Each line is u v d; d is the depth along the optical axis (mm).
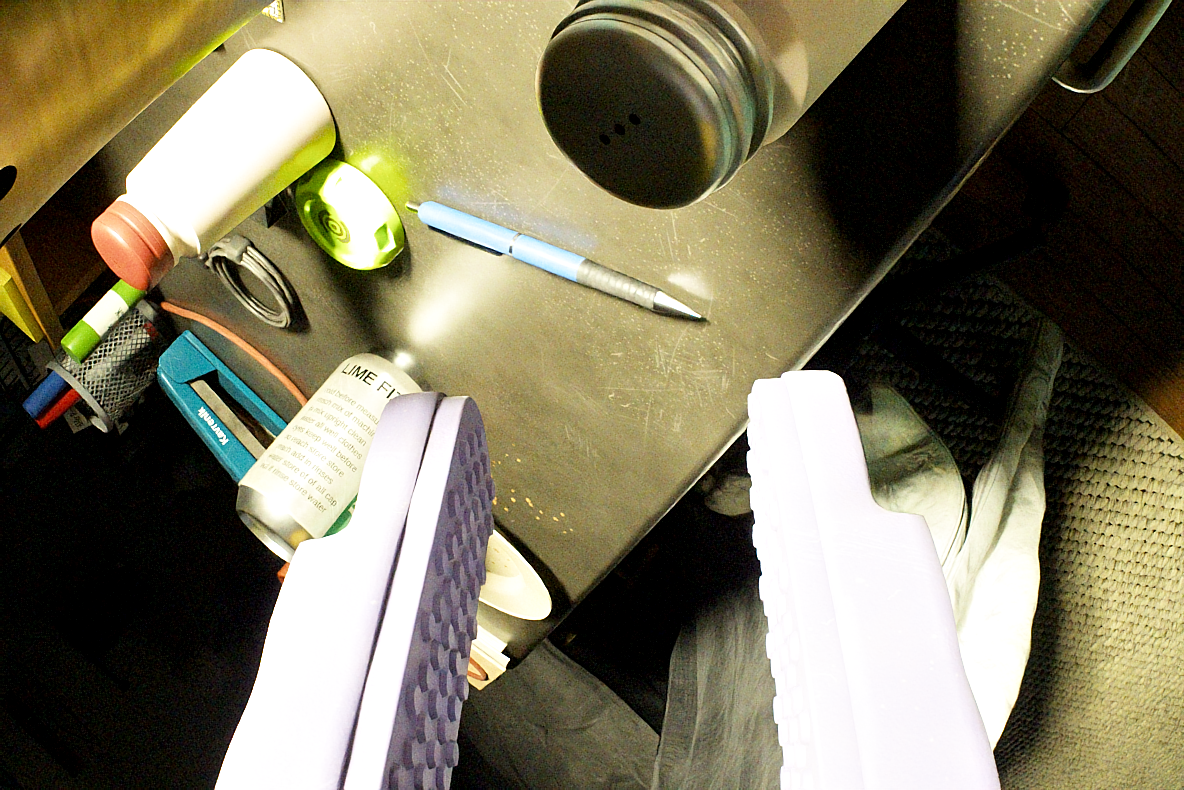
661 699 1918
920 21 217
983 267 1035
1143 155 892
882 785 63
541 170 350
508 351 466
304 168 404
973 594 859
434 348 509
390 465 101
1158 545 1315
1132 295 1040
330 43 360
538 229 378
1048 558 1521
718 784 920
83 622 3623
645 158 155
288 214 491
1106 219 990
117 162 576
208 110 369
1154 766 1763
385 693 77
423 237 432
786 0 148
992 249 1021
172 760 3599
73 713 3568
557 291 404
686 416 419
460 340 486
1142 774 1823
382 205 421
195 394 735
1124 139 896
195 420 732
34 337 656
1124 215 968
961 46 215
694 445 433
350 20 343
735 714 964
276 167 385
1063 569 1501
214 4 81
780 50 152
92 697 3621
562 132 161
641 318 384
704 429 418
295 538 490
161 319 761
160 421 3907
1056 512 1411
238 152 369
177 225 361
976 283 1194
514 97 327
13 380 927
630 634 1937
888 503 828
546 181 353
